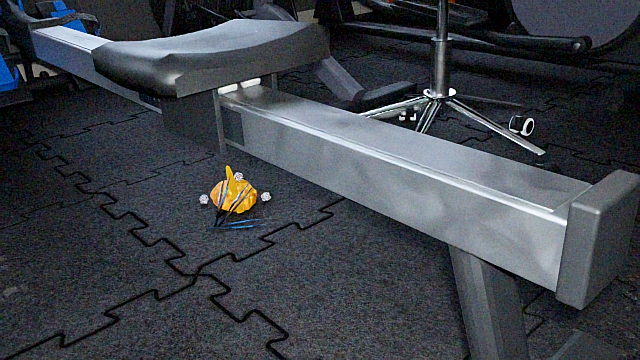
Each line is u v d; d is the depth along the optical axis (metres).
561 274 0.460
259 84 0.866
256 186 1.380
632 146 1.486
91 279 1.051
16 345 0.894
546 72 2.173
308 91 2.101
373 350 0.844
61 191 1.410
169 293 0.999
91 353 0.869
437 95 1.382
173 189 1.388
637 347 0.822
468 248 0.532
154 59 0.693
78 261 1.110
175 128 0.905
